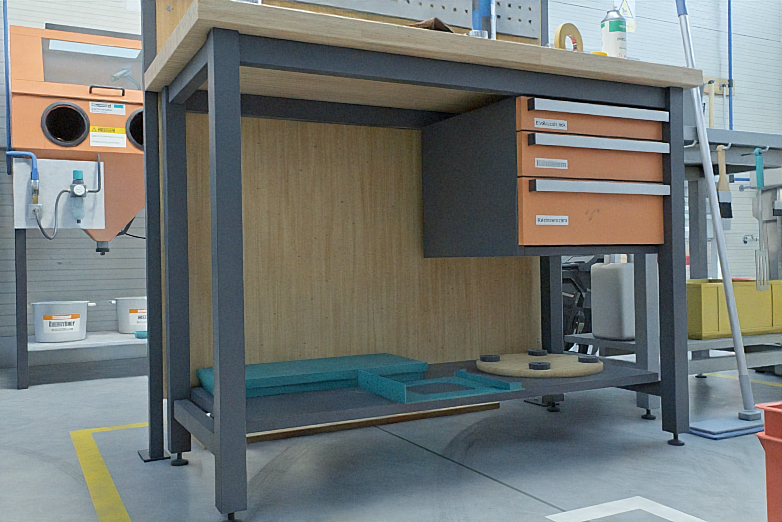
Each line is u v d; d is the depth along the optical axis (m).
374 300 1.948
